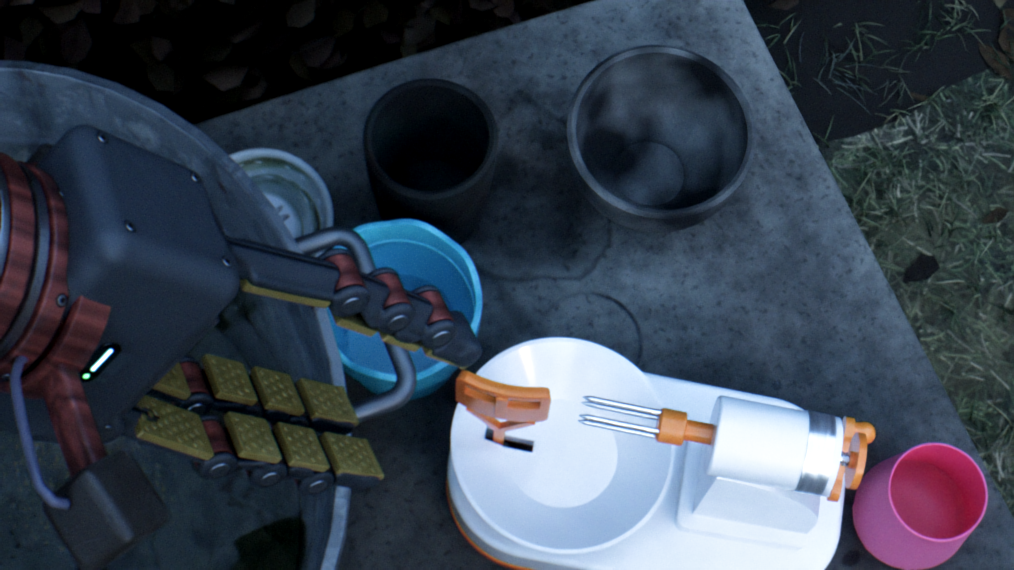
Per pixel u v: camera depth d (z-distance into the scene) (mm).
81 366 364
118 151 383
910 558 845
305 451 497
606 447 810
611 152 945
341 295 458
